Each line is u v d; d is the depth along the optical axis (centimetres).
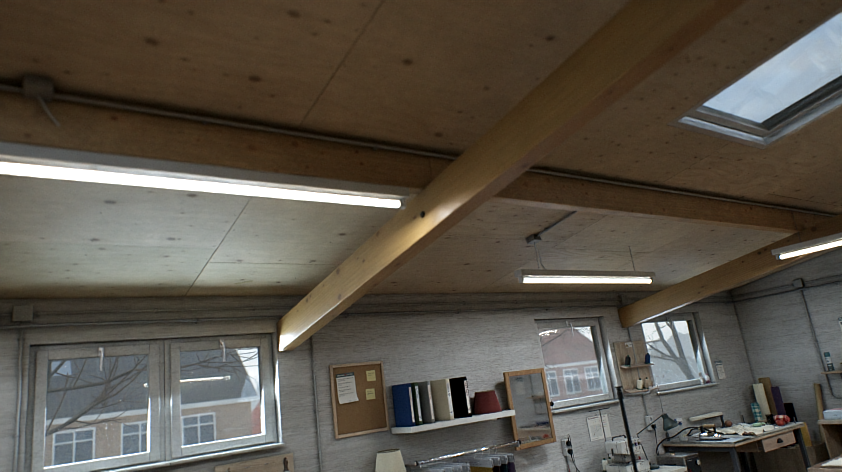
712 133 320.9
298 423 395.2
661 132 307.0
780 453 642.9
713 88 276.9
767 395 694.1
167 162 203.5
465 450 463.6
